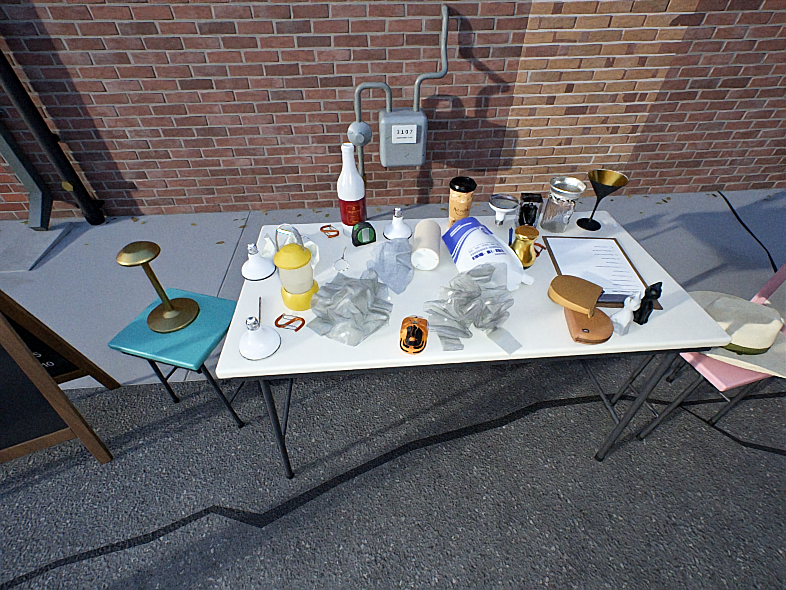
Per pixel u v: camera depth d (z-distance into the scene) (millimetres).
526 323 918
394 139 2178
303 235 1205
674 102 2472
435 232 1085
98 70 2108
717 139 2669
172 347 1225
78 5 1918
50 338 1288
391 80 2251
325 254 1129
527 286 1019
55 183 2520
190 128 2349
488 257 1010
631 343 871
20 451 1256
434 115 2408
